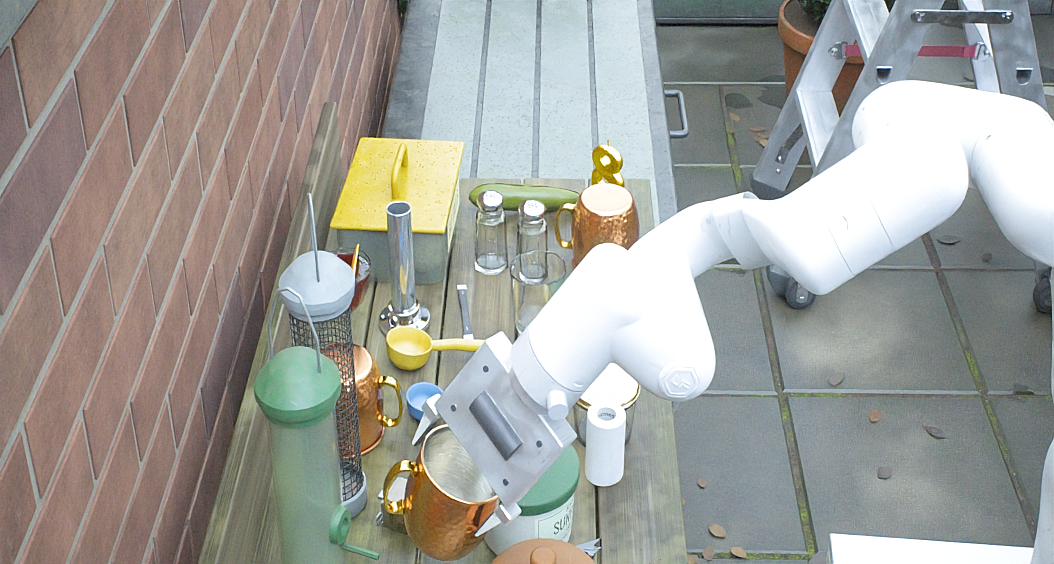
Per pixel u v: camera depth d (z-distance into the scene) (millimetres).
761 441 2985
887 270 3487
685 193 3770
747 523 2793
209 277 1645
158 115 1427
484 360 1319
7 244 1034
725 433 3005
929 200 1195
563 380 1263
